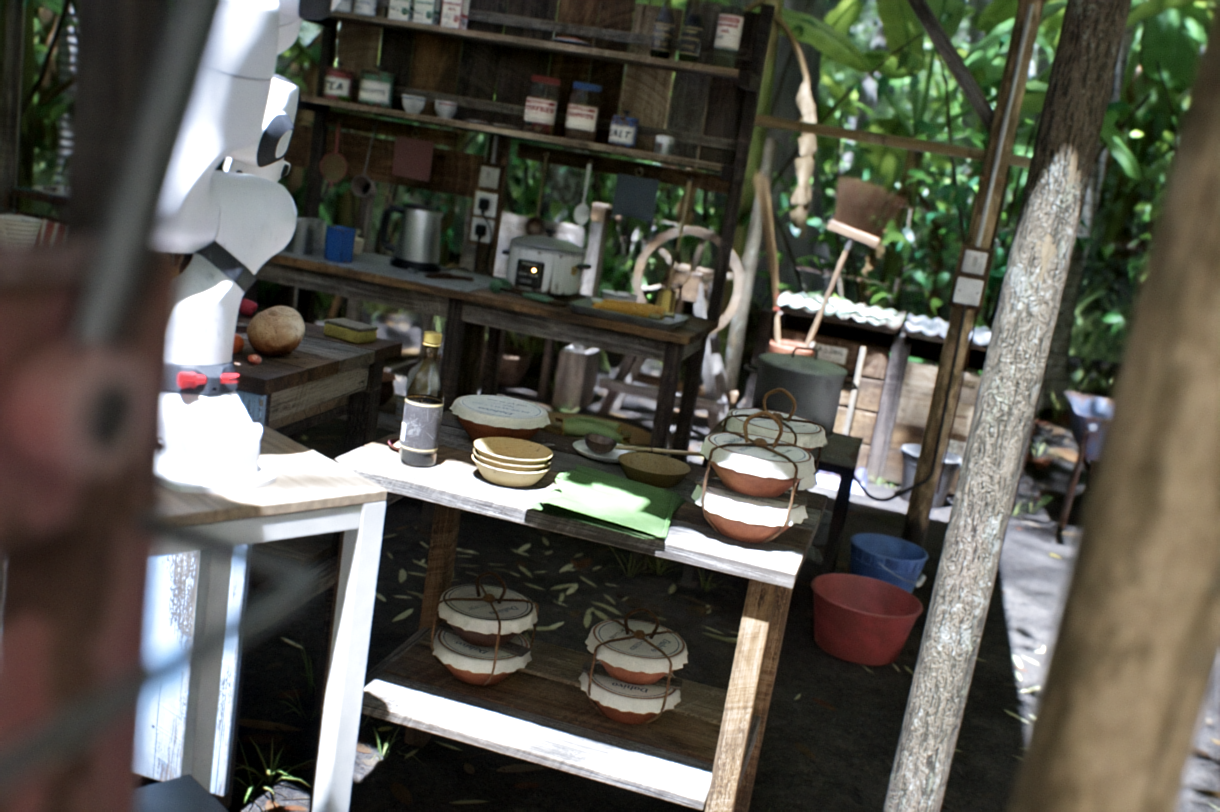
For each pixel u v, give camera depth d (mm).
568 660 2466
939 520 5131
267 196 1570
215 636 340
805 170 6477
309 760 2413
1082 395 5764
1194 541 568
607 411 5959
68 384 319
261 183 1576
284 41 1676
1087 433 5020
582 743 2138
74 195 662
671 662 2175
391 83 4218
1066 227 1581
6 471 335
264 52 1458
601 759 2094
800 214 6501
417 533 3938
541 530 4160
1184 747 597
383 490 1627
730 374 6405
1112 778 596
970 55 7339
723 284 4123
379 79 4182
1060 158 1564
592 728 2207
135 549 425
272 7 1450
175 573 2160
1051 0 12368
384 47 4332
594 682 2218
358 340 2461
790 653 3459
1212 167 548
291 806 2323
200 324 1542
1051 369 6833
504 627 2227
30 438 322
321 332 2528
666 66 3916
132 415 344
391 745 2608
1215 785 3064
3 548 341
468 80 4273
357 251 4335
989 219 3981
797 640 3563
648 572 3928
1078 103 1548
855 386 3866
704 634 3494
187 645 330
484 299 3858
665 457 2315
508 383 6315
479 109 4269
